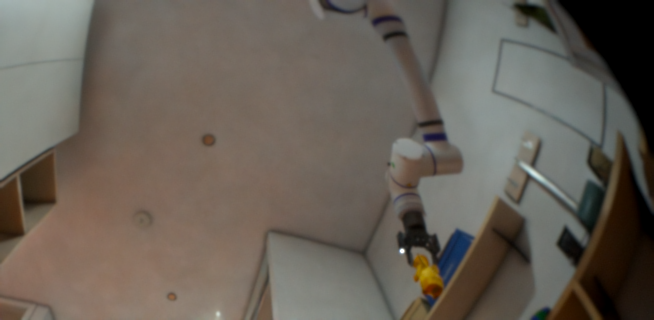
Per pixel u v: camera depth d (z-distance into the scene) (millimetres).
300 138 1567
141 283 2417
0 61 576
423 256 726
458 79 855
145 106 1472
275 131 1554
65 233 2108
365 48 1076
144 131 1587
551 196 499
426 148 648
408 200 756
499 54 465
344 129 1483
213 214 1977
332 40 1086
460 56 755
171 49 1212
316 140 1562
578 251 333
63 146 1628
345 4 424
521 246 701
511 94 530
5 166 919
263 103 1437
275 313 1539
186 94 1421
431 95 556
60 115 1182
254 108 1464
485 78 651
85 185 1839
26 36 612
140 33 1124
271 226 2008
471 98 812
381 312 1639
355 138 1511
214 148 1659
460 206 1068
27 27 578
